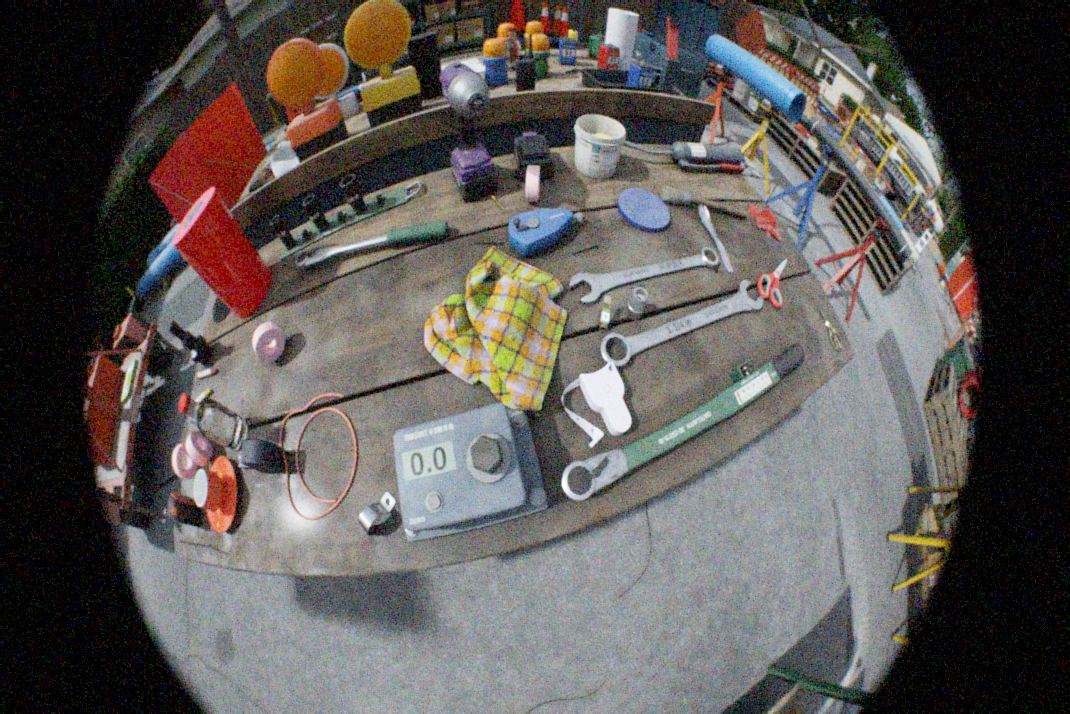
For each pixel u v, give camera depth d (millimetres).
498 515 350
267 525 322
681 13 2105
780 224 630
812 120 1174
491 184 587
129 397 667
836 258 1437
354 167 646
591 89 665
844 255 1336
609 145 556
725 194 656
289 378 431
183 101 1441
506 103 651
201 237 300
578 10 3334
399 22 463
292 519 333
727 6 2976
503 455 318
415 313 484
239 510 322
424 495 301
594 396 401
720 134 2488
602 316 457
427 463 315
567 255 535
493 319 426
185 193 471
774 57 3584
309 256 510
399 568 324
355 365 444
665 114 753
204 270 339
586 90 662
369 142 610
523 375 411
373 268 529
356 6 2256
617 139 551
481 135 724
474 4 2687
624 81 815
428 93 721
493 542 345
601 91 670
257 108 2669
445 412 416
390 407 417
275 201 594
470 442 327
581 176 642
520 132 748
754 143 1867
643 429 406
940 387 875
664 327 462
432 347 447
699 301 512
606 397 400
